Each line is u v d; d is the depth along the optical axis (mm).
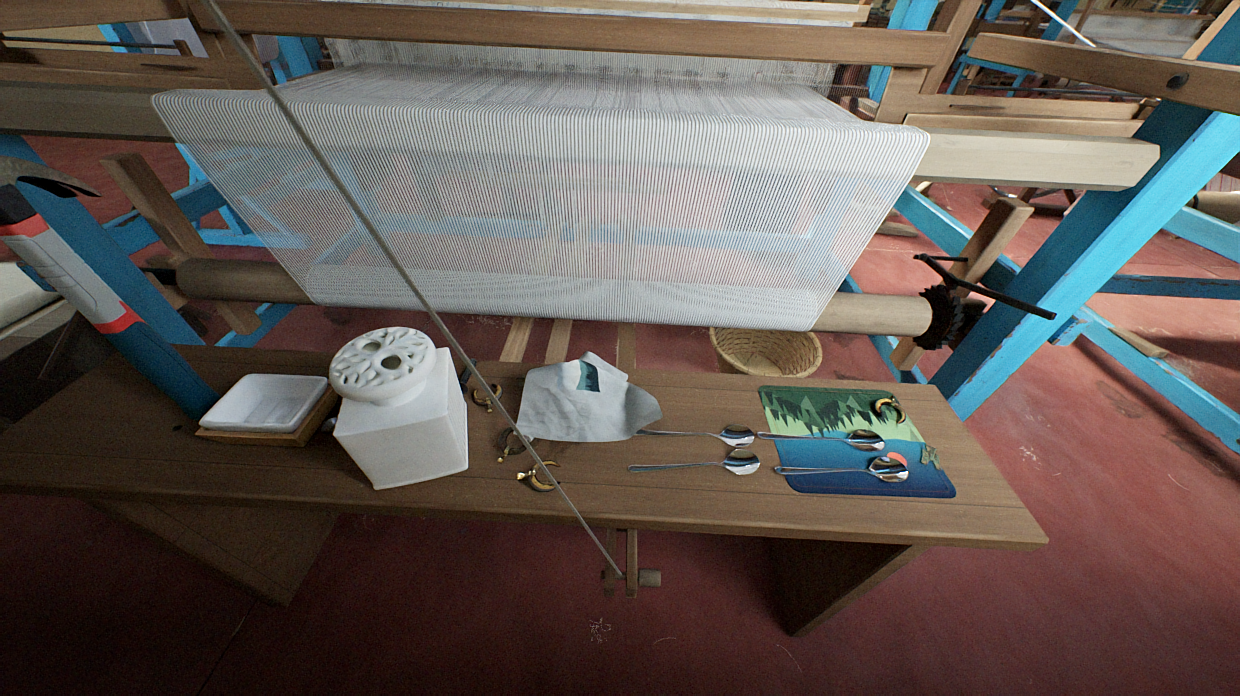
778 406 597
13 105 618
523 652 809
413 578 901
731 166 638
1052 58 739
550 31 815
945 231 1120
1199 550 1012
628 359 918
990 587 930
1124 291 1611
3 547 917
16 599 844
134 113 619
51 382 1073
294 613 843
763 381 636
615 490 490
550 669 790
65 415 541
